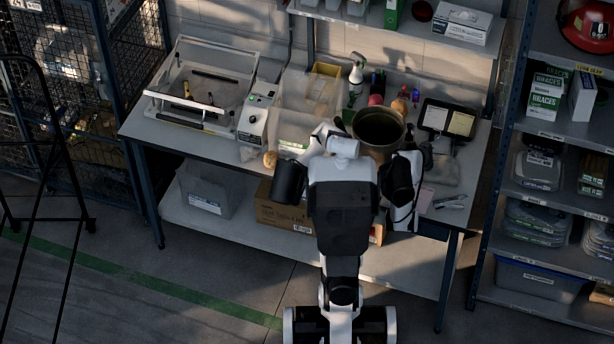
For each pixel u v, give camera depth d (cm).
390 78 393.3
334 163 296.3
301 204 409.1
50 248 447.1
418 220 345.7
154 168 486.1
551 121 323.0
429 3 349.3
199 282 432.2
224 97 388.3
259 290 428.6
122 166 445.6
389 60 388.6
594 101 314.8
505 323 413.3
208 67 403.1
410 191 288.6
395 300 423.7
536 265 385.3
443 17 331.3
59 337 409.5
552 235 374.2
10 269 437.7
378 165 354.1
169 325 414.7
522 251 378.3
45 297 425.7
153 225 431.8
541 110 320.8
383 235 413.1
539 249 378.8
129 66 456.6
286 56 406.9
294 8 347.5
